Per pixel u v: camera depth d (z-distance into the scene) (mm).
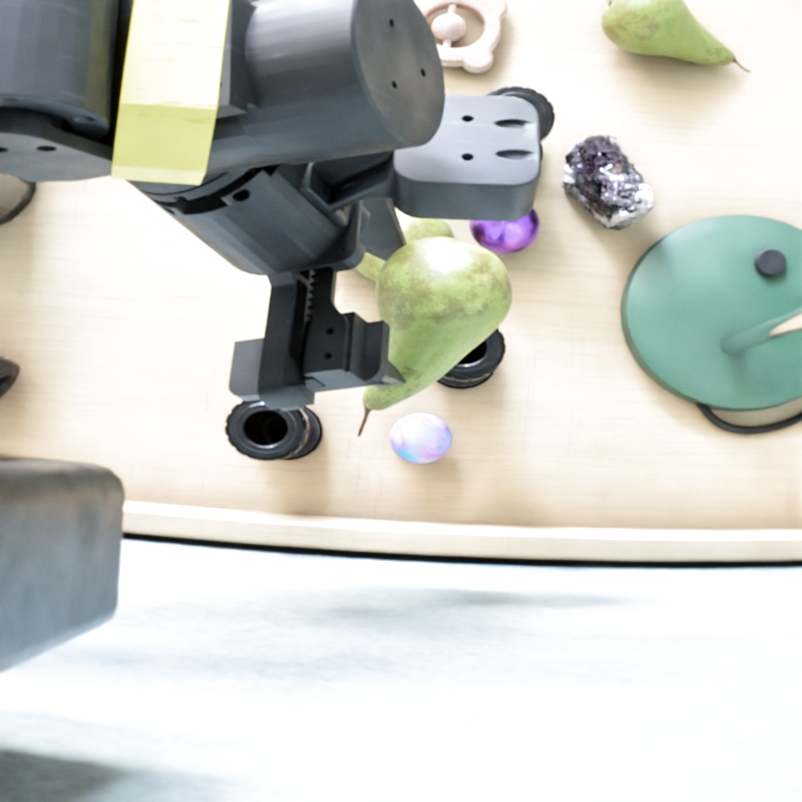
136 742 199
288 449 613
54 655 278
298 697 257
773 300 699
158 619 360
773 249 701
